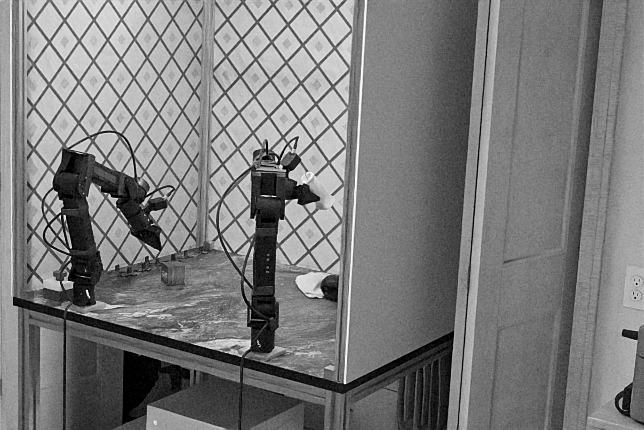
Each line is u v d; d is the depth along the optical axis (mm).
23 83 3402
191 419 3478
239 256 4133
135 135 3872
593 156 3269
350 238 2862
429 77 3053
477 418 3169
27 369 3553
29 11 3415
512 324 3212
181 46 3996
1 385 4175
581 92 3247
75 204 3320
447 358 3962
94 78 3675
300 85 3927
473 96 2996
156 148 3968
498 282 3127
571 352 3387
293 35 3913
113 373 4485
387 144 2924
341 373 2933
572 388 3399
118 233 3875
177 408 3548
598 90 3235
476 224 3045
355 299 2908
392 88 2903
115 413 4526
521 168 3128
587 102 3277
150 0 3834
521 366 3296
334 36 3830
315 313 3508
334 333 3328
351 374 2947
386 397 4245
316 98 3901
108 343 3358
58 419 4343
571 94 3233
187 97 4063
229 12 4038
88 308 3407
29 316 3519
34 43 3449
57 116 3569
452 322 3390
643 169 3203
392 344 3105
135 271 3844
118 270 3852
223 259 4081
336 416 2972
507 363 3244
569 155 3277
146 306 3494
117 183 3491
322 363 3075
